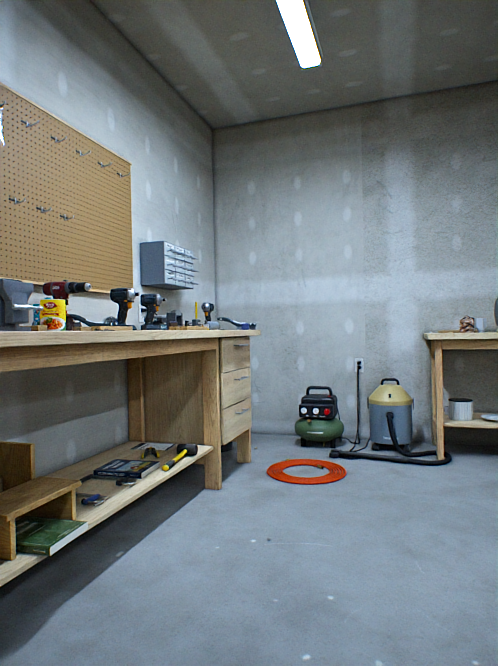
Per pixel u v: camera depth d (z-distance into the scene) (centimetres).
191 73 323.5
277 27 276.4
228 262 409.8
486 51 304.8
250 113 384.5
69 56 233.9
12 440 195.6
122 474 206.8
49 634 137.6
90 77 249.7
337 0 254.8
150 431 278.0
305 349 388.9
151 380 277.2
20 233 198.2
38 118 209.3
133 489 190.6
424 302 358.7
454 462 304.6
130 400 277.7
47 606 151.9
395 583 161.3
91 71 250.7
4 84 191.0
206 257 395.9
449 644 129.7
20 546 136.8
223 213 410.7
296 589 158.8
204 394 262.2
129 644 132.4
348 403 378.3
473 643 129.9
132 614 146.6
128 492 187.1
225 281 411.0
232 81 334.9
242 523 214.5
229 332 259.7
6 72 195.9
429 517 216.9
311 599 152.7
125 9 258.4
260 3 255.9
